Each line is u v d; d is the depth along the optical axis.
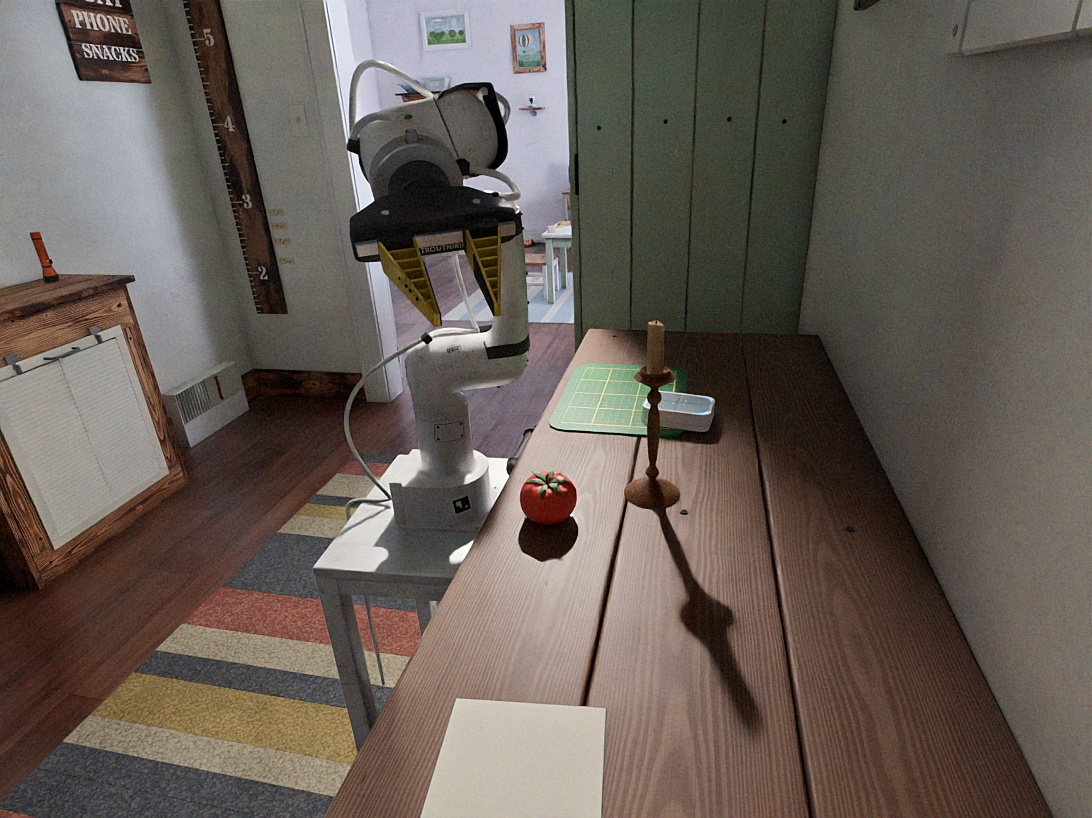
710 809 0.371
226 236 2.823
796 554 0.579
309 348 2.971
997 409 0.455
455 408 0.916
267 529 2.078
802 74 1.167
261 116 2.566
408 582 0.879
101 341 1.965
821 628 0.496
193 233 2.676
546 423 0.847
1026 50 0.440
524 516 0.651
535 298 4.582
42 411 1.815
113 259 2.317
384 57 6.228
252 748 1.341
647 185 1.303
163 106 2.496
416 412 0.922
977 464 0.482
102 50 2.215
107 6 2.225
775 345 1.088
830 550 0.582
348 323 2.871
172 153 2.549
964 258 0.525
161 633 1.665
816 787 0.380
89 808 1.236
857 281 0.877
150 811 1.225
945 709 0.425
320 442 2.636
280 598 1.766
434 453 0.935
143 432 2.156
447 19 5.961
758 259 1.316
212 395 2.749
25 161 2.000
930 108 0.624
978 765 0.389
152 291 2.489
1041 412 0.398
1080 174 0.369
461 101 0.550
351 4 5.824
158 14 2.452
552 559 0.586
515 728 0.422
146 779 1.286
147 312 2.472
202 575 1.876
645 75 1.223
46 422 1.831
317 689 1.474
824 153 1.169
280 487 2.319
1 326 1.702
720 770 0.393
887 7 0.797
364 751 0.414
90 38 2.170
